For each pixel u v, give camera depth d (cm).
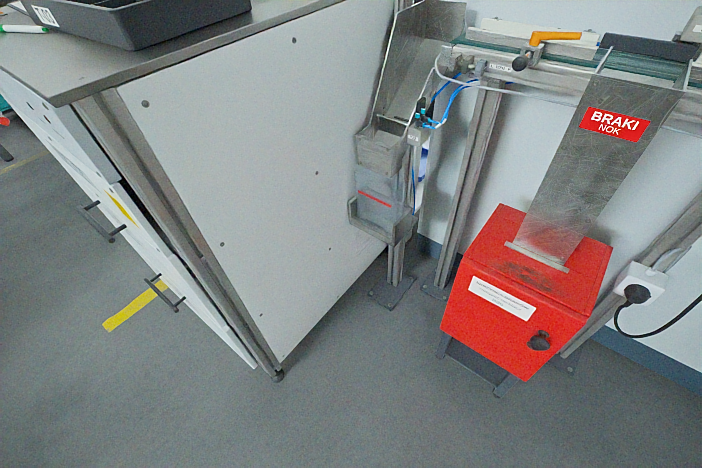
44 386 103.5
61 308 123.4
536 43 50.3
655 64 49.5
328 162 71.7
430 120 65.3
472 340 78.5
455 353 97.5
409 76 73.1
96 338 114.1
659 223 71.0
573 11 58.7
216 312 70.4
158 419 95.3
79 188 174.9
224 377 102.5
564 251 58.6
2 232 154.5
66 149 50.2
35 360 109.7
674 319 61.5
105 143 37.3
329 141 68.8
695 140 58.9
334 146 70.9
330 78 60.9
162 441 91.3
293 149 61.3
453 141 91.3
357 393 97.2
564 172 50.1
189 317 117.8
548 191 53.6
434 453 86.0
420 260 129.4
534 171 81.8
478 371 93.6
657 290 63.7
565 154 48.4
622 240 78.4
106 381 103.6
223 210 54.4
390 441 88.4
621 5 54.3
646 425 87.4
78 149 40.4
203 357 107.3
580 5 57.6
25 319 120.9
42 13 46.6
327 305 104.2
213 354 107.9
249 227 61.0
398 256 106.9
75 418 96.6
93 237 148.6
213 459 87.8
